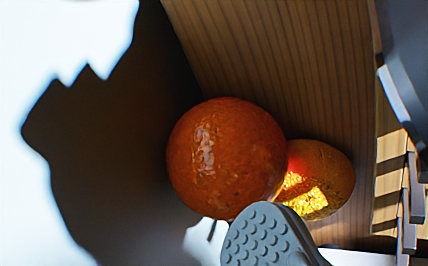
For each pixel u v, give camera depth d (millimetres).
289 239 95
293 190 250
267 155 201
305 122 236
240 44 196
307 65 195
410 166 172
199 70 222
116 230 197
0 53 114
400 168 190
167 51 224
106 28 168
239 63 209
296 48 187
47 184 150
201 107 210
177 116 246
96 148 176
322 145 238
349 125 226
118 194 196
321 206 256
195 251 289
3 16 110
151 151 221
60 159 155
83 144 167
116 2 170
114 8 170
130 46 189
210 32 193
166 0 179
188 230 276
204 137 197
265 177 204
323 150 236
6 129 125
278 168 208
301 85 210
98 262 186
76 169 165
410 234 188
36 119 139
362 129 225
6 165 128
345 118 222
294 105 226
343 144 243
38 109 139
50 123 146
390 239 325
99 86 172
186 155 203
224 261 114
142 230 220
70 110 156
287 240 95
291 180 246
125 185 201
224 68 215
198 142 198
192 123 204
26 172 138
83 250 175
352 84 197
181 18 189
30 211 142
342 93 205
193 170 202
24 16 120
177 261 264
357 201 293
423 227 229
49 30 134
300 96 218
